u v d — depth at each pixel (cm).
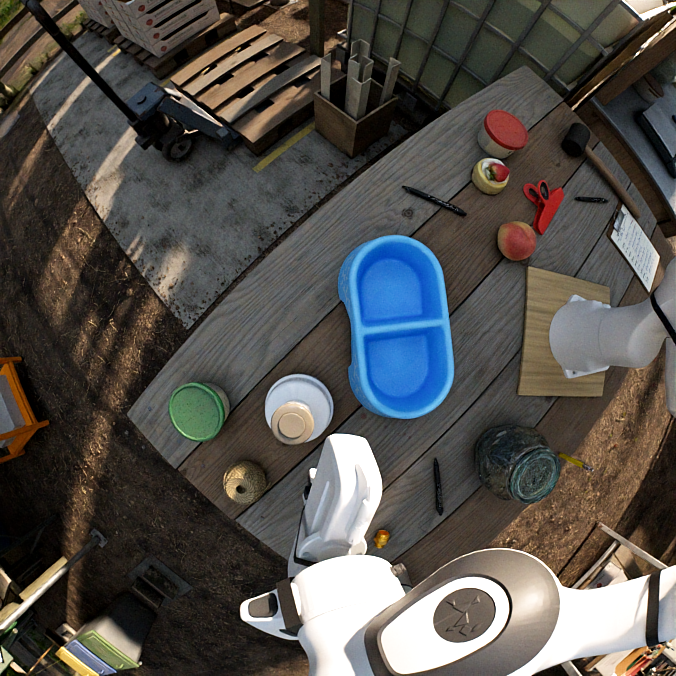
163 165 133.6
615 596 12.1
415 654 10.1
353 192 59.8
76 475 130.9
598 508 150.4
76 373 131.6
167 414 57.7
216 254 135.9
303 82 129.2
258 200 136.9
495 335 61.6
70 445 130.9
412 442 60.7
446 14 68.6
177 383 57.9
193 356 58.1
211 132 118.3
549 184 62.6
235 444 58.6
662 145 56.5
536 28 52.0
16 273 127.2
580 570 150.9
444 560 61.4
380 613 15.4
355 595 17.0
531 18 48.6
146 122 98.7
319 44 120.2
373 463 25.5
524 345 61.1
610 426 149.8
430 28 79.3
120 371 133.4
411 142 60.5
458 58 85.4
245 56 121.3
